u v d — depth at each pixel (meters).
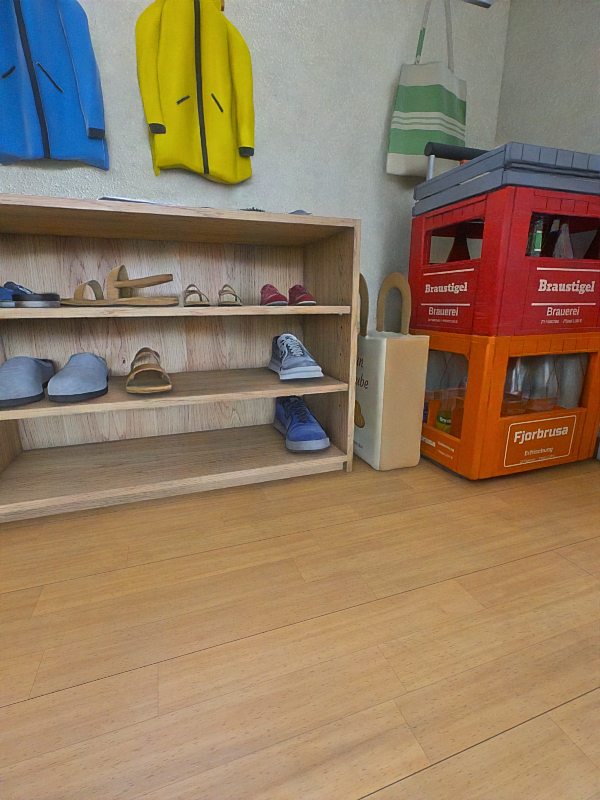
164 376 1.001
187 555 0.641
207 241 0.991
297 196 1.086
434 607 0.530
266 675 0.434
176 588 0.567
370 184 1.147
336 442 0.993
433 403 1.023
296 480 0.910
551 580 0.581
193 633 0.490
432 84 1.076
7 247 0.871
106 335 0.981
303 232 0.869
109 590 0.564
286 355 0.950
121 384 0.904
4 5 0.743
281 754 0.358
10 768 0.348
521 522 0.733
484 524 0.727
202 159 0.928
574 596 0.549
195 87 0.887
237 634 0.488
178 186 0.983
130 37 0.880
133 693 0.415
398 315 1.286
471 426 0.854
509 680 0.428
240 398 0.822
